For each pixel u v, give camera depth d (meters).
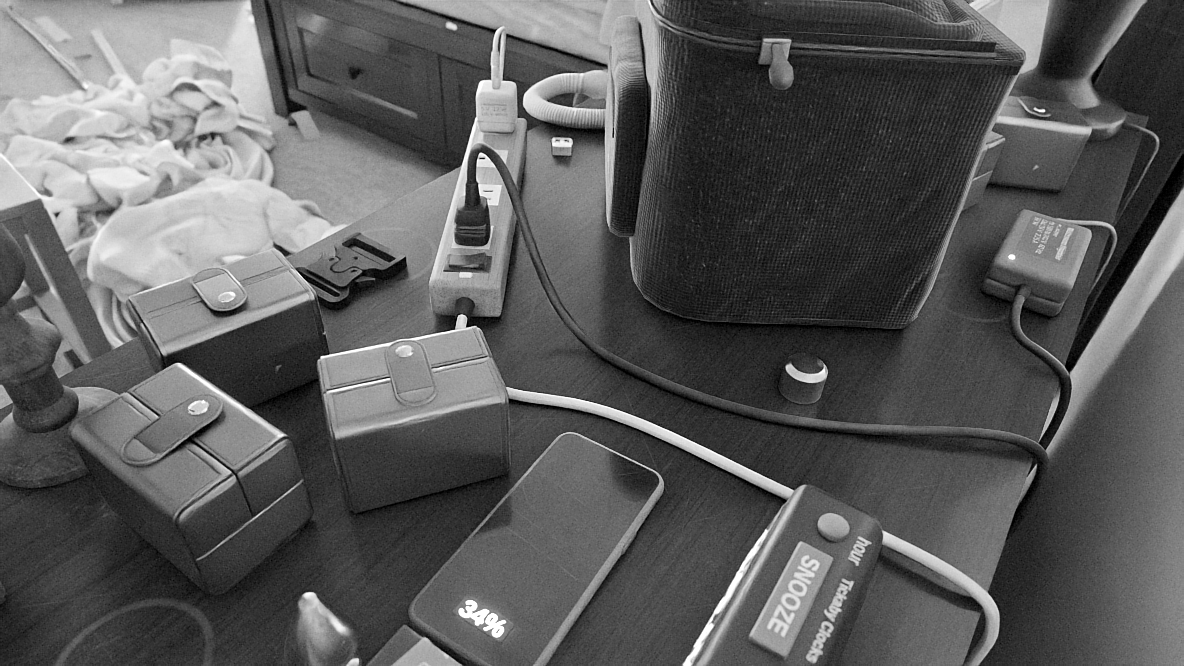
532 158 0.770
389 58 2.031
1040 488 0.509
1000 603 0.996
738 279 0.549
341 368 0.421
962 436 0.492
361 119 2.229
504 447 0.439
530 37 1.854
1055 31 0.845
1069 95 0.865
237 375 0.467
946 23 0.441
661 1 0.464
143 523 0.387
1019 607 0.871
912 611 0.402
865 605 0.404
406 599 0.394
